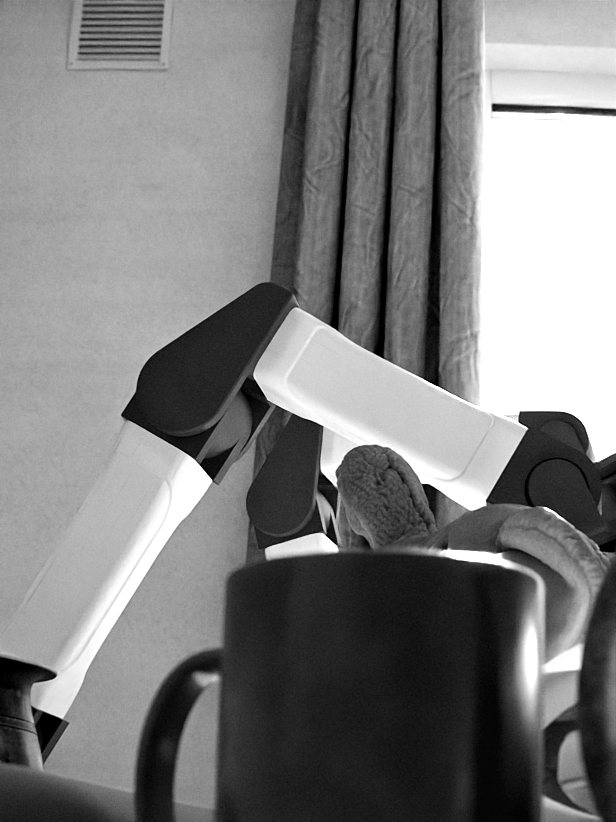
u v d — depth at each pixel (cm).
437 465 100.3
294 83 286.6
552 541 69.1
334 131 273.0
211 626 265.6
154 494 102.9
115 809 44.0
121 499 103.4
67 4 304.9
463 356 259.4
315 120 272.8
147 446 103.4
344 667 35.3
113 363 280.7
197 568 268.8
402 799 34.2
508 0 304.2
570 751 52.0
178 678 42.5
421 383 102.5
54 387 279.4
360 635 35.4
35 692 99.5
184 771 257.8
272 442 265.2
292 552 140.2
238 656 37.2
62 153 294.2
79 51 300.1
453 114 273.3
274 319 103.3
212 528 271.0
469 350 260.4
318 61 277.0
